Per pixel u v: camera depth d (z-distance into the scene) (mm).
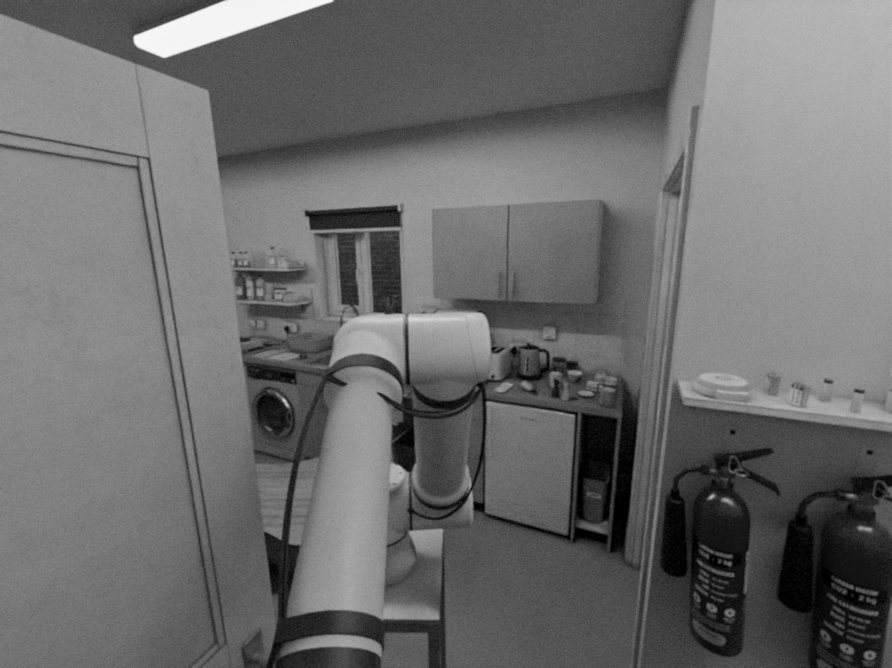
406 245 3210
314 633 354
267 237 3817
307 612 371
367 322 702
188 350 632
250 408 3525
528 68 2032
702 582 972
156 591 624
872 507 830
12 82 434
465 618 1962
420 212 3102
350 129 3027
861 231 805
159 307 596
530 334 2920
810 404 827
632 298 2597
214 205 652
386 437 561
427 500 1015
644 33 1711
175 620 655
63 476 507
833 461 899
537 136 2642
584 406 2249
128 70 530
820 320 860
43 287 476
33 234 464
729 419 969
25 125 445
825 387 835
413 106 2554
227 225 4009
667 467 1050
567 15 1572
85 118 493
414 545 1191
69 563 520
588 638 1855
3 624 466
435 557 1196
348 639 357
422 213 3097
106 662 568
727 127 861
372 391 600
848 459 887
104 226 526
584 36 1730
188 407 642
